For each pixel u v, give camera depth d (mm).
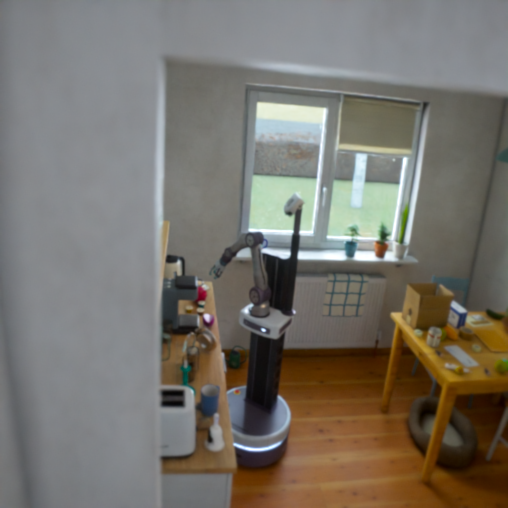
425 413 3182
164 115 3250
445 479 2647
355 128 3485
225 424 1759
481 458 2816
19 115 539
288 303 2566
